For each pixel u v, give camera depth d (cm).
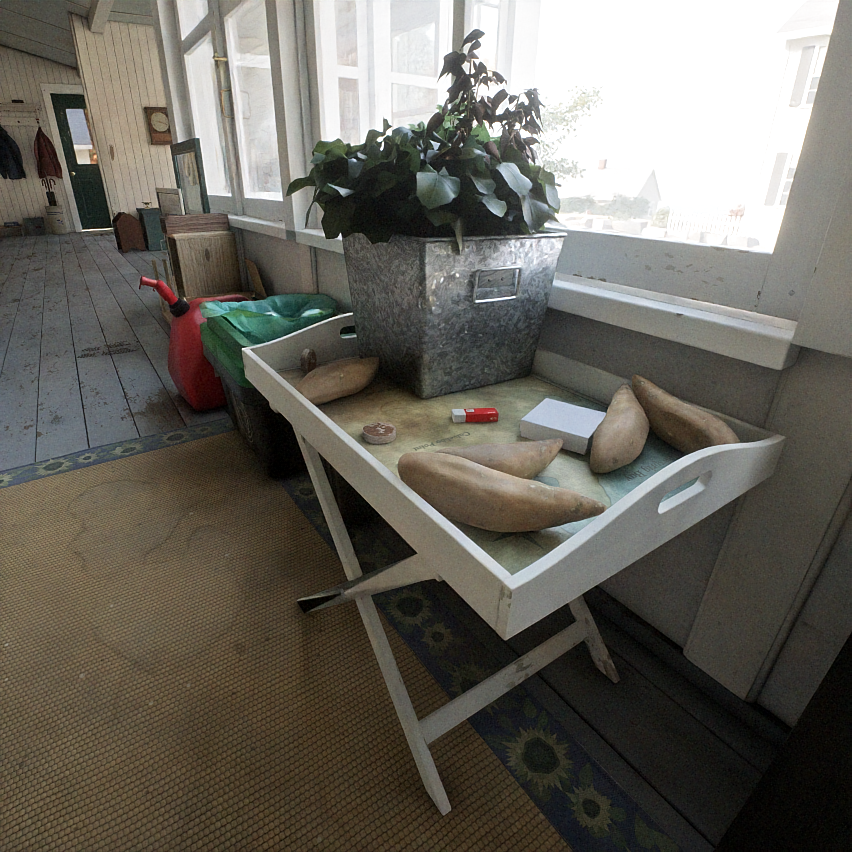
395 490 46.2
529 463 52.2
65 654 85.9
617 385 73.6
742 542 69.8
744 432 59.8
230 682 82.0
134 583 101.9
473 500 44.1
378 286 76.6
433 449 61.6
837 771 44.7
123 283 397.7
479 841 61.9
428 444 62.8
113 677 82.2
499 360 80.0
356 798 66.4
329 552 111.5
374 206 65.6
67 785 66.6
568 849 61.1
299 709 78.0
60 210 764.3
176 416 175.1
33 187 751.3
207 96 239.0
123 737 73.1
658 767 70.6
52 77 714.7
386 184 59.9
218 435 161.4
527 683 83.2
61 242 670.1
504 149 66.1
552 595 38.1
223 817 63.9
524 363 83.6
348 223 64.6
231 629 91.9
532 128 67.3
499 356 79.6
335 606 97.4
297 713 77.4
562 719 77.4
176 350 172.3
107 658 85.5
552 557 37.0
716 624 76.3
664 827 63.6
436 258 65.0
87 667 83.7
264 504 127.6
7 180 730.3
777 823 48.9
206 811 64.4
